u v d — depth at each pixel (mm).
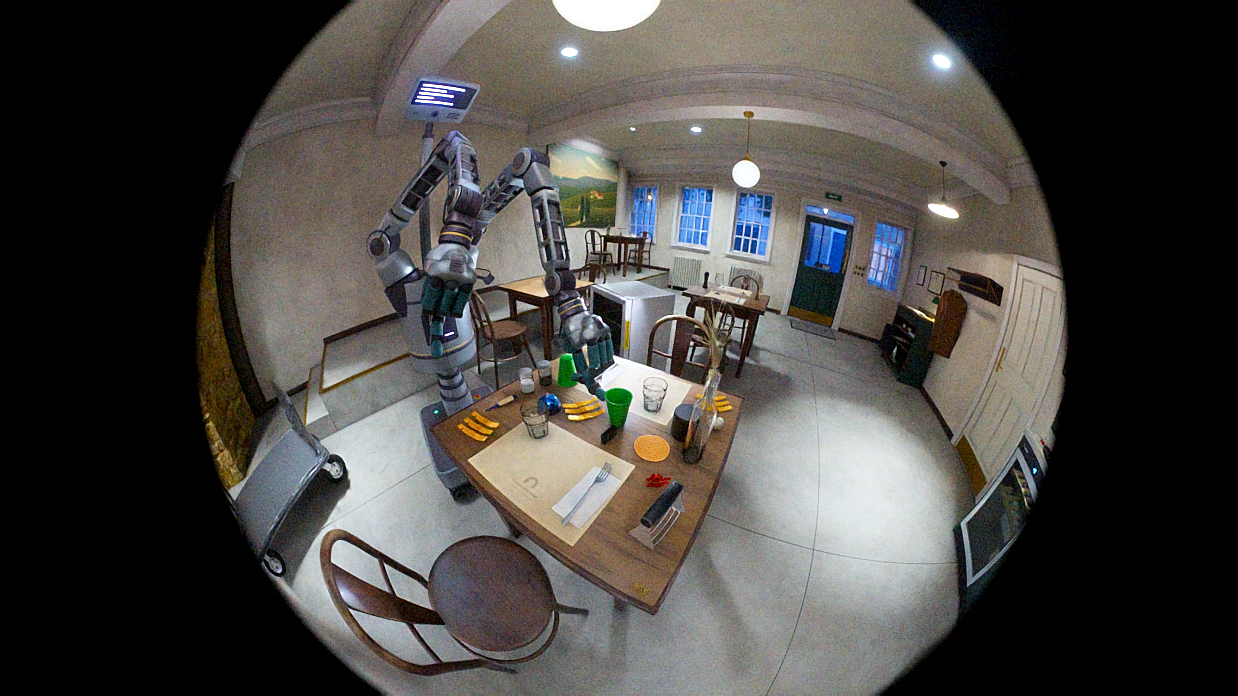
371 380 1407
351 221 1543
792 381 2446
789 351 3143
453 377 1112
